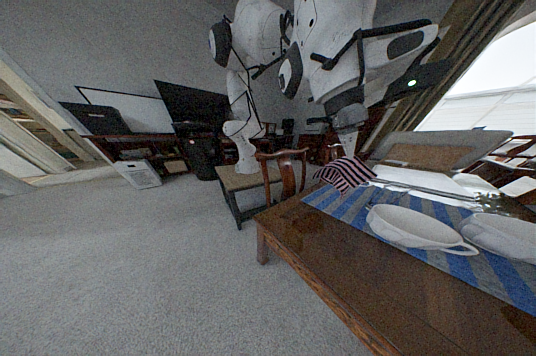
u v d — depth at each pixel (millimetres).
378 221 234
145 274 538
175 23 1232
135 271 549
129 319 408
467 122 3066
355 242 248
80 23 962
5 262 581
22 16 838
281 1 1194
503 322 143
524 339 132
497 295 162
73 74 1057
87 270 551
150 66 1284
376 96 170
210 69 1590
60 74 1023
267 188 468
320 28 140
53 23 906
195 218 894
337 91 172
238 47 340
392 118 1588
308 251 228
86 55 1046
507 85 2523
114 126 1139
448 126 3296
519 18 936
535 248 177
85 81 1108
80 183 1483
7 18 816
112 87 1213
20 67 913
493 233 206
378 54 136
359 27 131
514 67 2082
